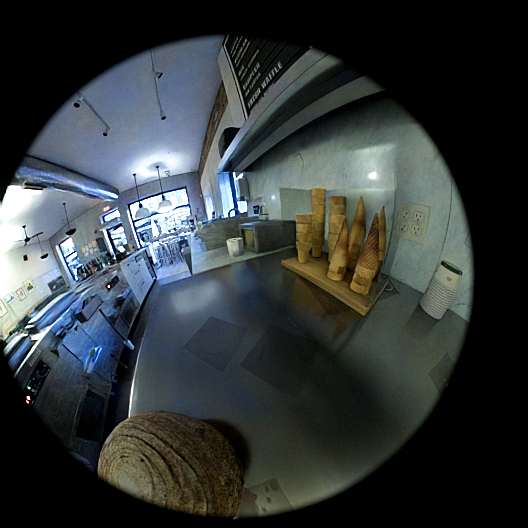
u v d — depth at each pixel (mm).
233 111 571
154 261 4271
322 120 187
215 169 1986
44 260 1744
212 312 273
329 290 249
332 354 131
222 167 638
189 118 1154
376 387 59
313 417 70
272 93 114
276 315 233
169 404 104
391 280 208
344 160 233
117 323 1048
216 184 2240
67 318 425
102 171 1476
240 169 726
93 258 3534
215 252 736
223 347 189
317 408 77
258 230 521
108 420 315
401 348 73
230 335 210
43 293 1587
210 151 1921
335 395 81
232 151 448
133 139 1134
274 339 186
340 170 270
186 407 103
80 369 362
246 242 702
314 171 374
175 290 393
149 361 166
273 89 101
